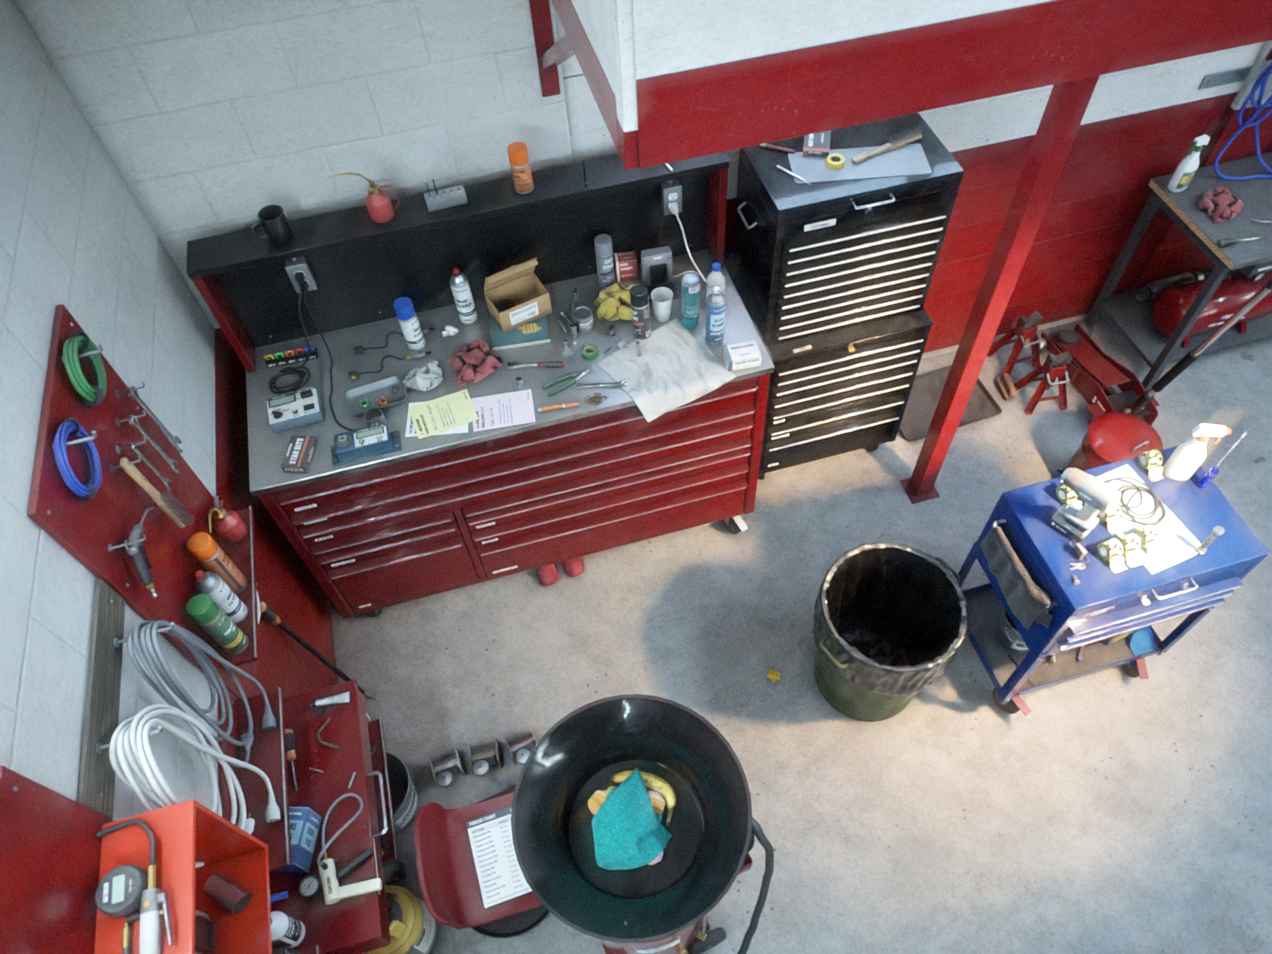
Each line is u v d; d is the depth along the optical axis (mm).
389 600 3698
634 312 3128
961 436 4365
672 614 3867
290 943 2334
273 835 2344
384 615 3907
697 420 3280
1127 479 3050
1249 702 3569
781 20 1696
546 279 3391
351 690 2779
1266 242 3771
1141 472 3067
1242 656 3679
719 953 3119
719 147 1886
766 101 1828
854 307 3426
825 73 1814
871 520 4107
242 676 2641
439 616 3896
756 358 3106
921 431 4385
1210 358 4600
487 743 3569
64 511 1877
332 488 3000
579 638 3816
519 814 2166
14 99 2162
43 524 1796
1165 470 3043
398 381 3139
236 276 3007
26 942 1430
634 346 3211
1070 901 3179
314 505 3078
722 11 1649
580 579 3979
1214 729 3512
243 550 2704
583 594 3936
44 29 2374
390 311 3306
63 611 1811
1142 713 3557
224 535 2680
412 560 3512
